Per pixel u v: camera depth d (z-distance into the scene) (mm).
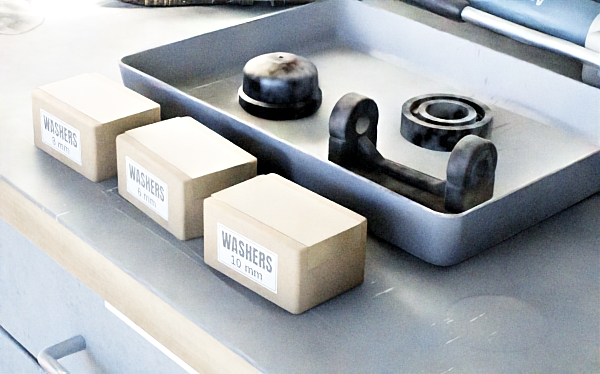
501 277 822
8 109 1045
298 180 901
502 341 756
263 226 781
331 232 775
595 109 1000
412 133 988
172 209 852
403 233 837
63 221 877
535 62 1167
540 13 1166
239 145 939
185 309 780
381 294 801
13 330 1088
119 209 894
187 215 847
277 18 1135
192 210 848
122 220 879
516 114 1048
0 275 1075
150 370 905
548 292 806
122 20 1242
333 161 924
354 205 864
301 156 885
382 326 768
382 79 1108
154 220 878
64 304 987
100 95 956
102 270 859
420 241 827
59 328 1009
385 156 970
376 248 853
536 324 773
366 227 793
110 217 883
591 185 913
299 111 1023
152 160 860
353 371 726
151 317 824
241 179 862
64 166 952
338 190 870
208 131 903
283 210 799
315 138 996
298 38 1158
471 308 788
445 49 1103
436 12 1210
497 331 765
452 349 747
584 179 899
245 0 1266
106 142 920
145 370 911
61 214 885
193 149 875
